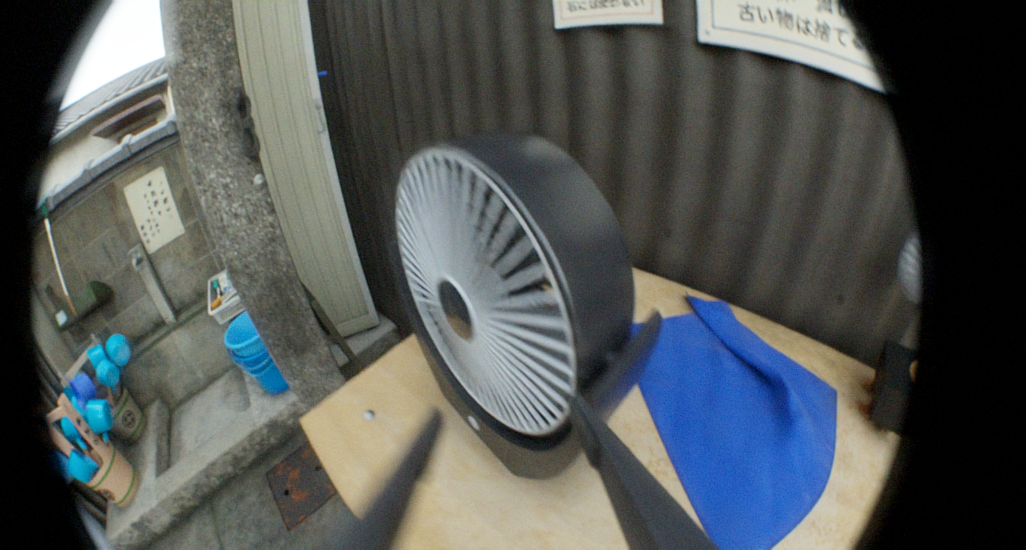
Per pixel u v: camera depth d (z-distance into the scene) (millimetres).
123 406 711
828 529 86
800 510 114
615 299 125
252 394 1056
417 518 197
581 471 215
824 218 198
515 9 384
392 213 952
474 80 506
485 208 649
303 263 1095
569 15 323
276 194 928
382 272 1244
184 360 1126
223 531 661
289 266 561
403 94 672
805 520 106
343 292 1229
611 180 432
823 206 195
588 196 126
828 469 123
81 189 524
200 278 1212
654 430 229
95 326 703
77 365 511
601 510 184
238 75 353
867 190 138
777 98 197
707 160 309
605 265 121
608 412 125
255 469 906
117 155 635
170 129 820
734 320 301
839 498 97
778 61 174
